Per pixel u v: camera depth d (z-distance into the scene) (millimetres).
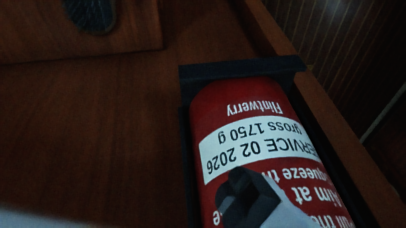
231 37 405
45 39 346
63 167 245
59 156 254
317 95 257
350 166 199
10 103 312
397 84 1727
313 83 270
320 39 1362
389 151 1928
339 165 205
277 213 73
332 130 225
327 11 1239
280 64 180
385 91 1769
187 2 504
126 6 326
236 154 140
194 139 178
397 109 1874
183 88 193
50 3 311
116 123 283
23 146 264
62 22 331
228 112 161
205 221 138
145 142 264
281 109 163
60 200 222
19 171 243
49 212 214
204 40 401
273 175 126
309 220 71
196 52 378
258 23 367
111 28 333
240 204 78
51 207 217
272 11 1204
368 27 1340
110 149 259
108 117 290
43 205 219
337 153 208
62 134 274
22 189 230
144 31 355
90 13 304
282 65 179
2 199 224
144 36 361
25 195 226
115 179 235
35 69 360
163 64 359
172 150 256
